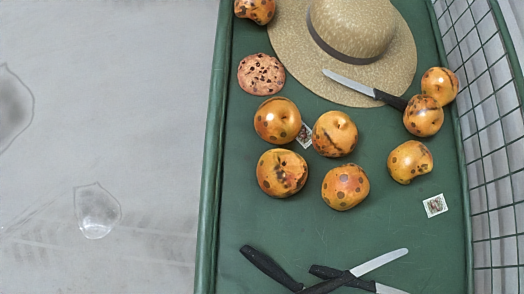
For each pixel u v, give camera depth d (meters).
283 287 0.525
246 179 0.571
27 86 0.872
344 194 0.508
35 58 0.900
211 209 0.348
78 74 0.895
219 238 0.539
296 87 0.630
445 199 0.591
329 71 0.616
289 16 0.664
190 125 0.878
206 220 0.342
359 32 0.569
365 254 0.550
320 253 0.545
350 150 0.557
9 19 0.937
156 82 0.906
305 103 0.622
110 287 0.743
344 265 0.542
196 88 0.910
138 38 0.944
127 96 0.887
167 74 0.916
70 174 0.812
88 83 0.889
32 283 0.722
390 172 0.561
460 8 0.889
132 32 0.949
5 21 0.933
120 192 0.812
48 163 0.814
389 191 0.586
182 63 0.929
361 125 0.619
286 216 0.559
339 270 0.531
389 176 0.595
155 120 0.874
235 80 0.623
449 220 0.580
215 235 0.527
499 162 0.735
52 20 0.944
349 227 0.562
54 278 0.733
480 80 0.816
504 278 0.668
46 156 0.819
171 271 0.769
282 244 0.545
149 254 0.775
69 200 0.793
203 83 0.916
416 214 0.578
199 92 0.907
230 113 0.603
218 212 0.551
